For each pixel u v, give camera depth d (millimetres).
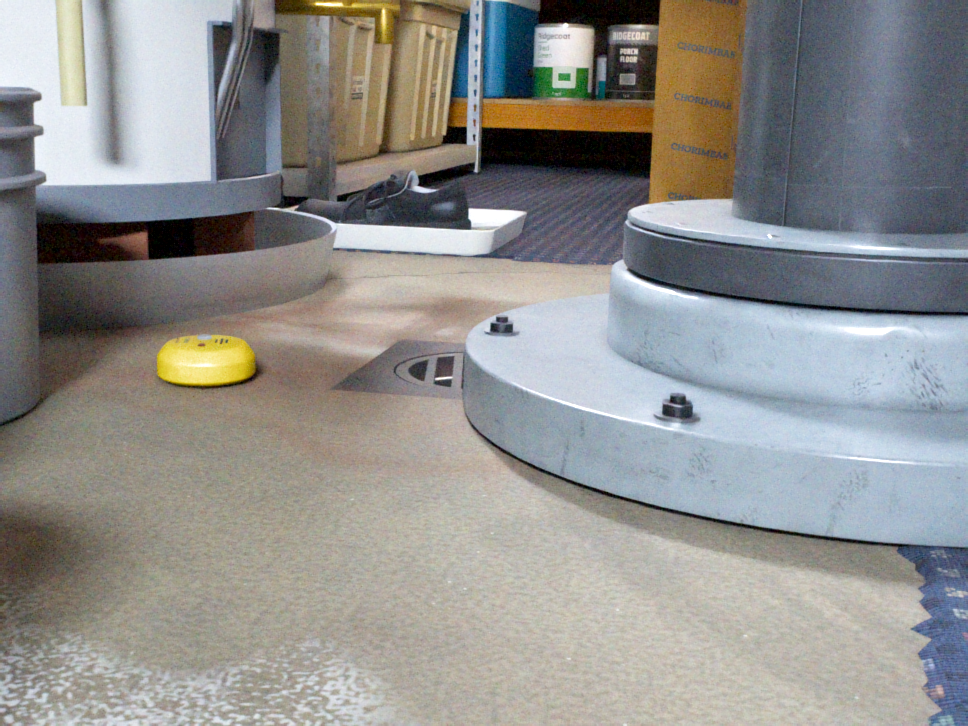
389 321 1198
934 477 609
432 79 2816
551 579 577
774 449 627
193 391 910
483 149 4480
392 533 632
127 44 1144
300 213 1574
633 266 826
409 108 2703
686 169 2123
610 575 584
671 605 552
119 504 665
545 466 724
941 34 736
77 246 1197
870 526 620
